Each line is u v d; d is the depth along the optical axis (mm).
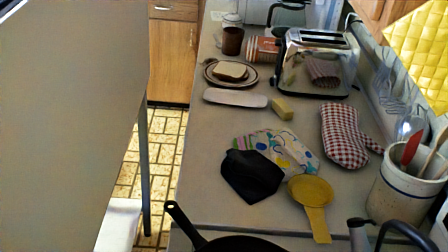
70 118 658
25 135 499
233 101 1328
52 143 589
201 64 1539
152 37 2522
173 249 861
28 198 520
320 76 1332
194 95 1353
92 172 809
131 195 2204
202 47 1662
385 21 619
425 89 634
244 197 972
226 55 1617
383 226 696
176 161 2456
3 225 458
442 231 821
